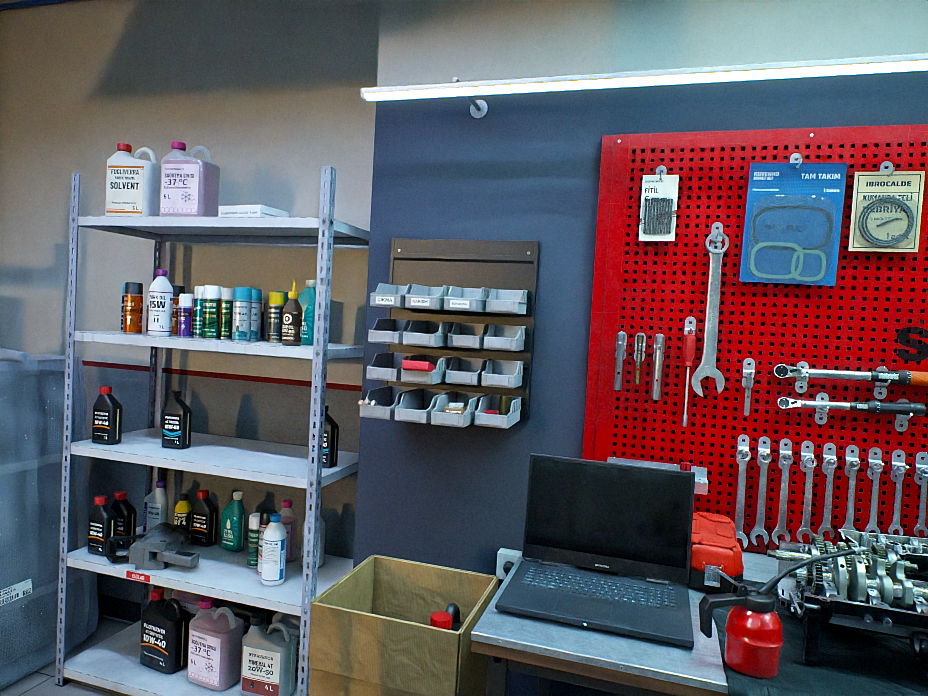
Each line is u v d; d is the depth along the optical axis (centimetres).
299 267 271.4
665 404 191.3
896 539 167.9
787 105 180.0
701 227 184.1
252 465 228.3
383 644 140.0
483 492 208.8
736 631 116.0
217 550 261.8
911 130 168.2
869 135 171.1
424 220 213.2
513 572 157.1
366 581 172.0
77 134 306.2
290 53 270.7
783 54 180.0
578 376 198.9
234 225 221.2
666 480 151.8
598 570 159.5
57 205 310.7
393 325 213.1
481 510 209.2
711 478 184.6
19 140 317.3
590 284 197.3
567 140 198.5
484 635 125.0
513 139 203.6
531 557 159.0
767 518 183.6
